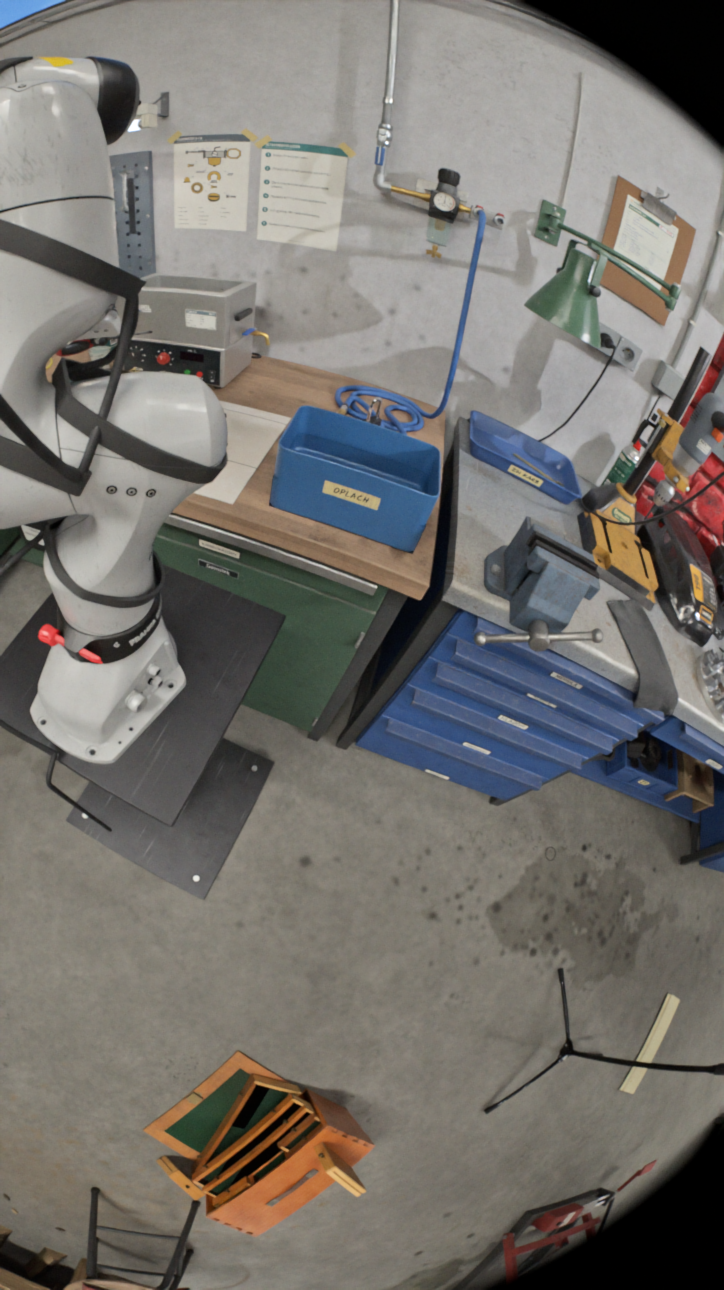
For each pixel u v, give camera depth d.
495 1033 0.852
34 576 1.810
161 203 0.798
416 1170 0.563
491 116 0.297
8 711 0.561
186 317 0.824
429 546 0.701
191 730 0.556
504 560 0.668
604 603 0.657
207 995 1.012
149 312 0.841
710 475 0.622
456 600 0.683
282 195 0.696
